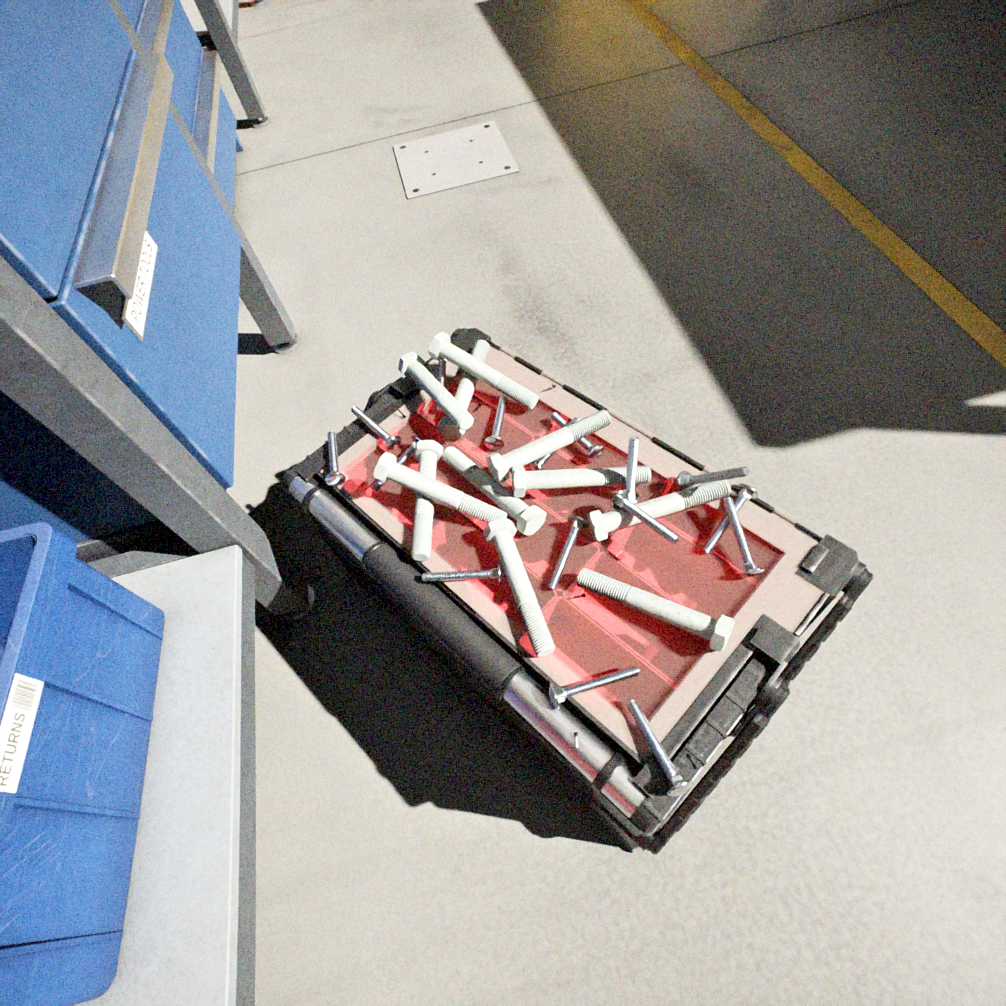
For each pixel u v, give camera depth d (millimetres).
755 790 644
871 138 1289
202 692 558
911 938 563
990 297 993
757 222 1180
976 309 982
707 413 933
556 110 1534
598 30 1771
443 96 1659
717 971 567
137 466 518
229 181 1339
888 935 566
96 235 491
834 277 1066
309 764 717
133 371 510
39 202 445
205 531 617
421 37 1910
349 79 1801
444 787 685
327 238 1337
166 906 465
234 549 642
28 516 614
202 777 515
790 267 1095
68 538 485
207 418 634
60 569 466
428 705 739
